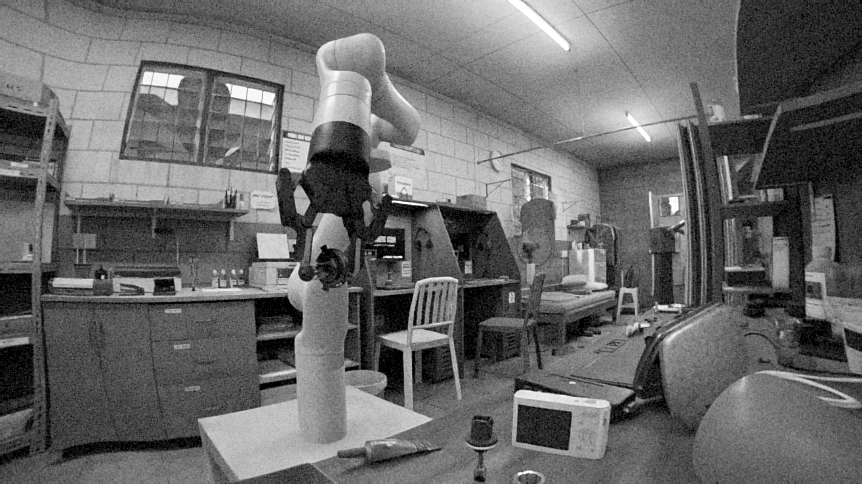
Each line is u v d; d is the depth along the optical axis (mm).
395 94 642
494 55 2866
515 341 3263
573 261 5268
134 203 1584
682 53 2341
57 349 993
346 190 394
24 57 1255
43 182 1085
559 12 2186
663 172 5508
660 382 371
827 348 393
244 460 506
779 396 133
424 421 701
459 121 3751
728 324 293
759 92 695
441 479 275
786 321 537
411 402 2046
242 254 2235
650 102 3486
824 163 530
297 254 344
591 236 5713
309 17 2277
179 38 1901
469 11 2270
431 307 2619
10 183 1194
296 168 2490
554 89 3449
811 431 119
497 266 3490
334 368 618
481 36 2585
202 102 2098
